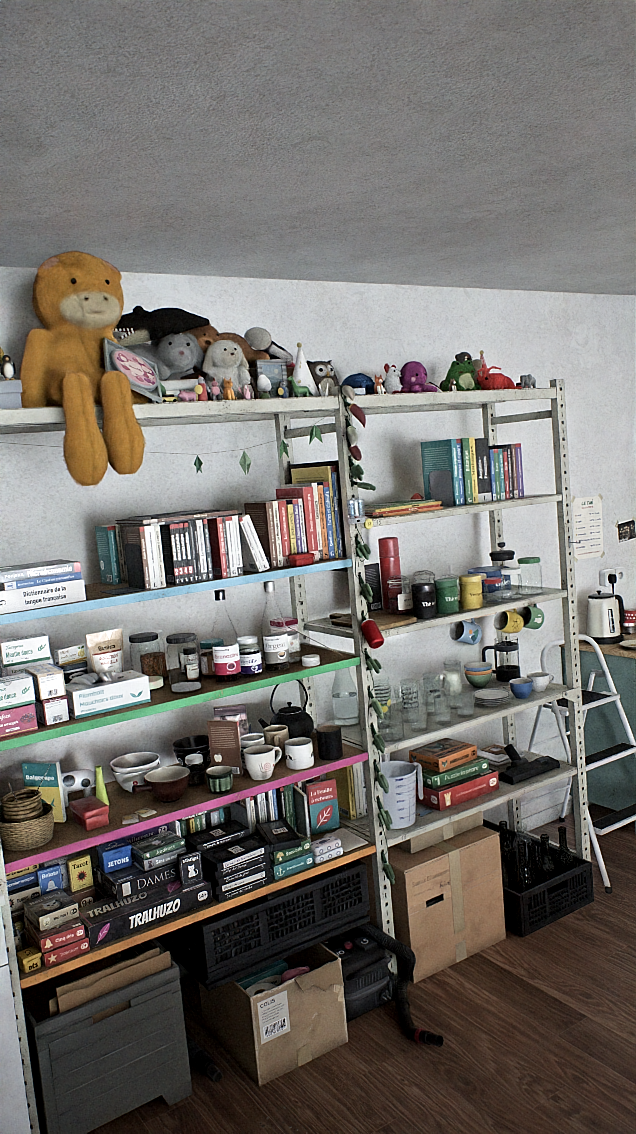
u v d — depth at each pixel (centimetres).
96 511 300.1
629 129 205.0
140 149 190.7
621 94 183.6
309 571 278.1
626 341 446.2
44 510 290.5
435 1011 292.2
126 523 262.3
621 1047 267.1
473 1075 260.7
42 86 156.7
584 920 339.6
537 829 423.5
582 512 433.9
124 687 251.4
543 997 294.5
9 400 227.5
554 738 398.6
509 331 401.5
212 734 283.1
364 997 288.8
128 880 260.7
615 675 404.5
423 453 332.6
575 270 368.6
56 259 242.3
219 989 280.2
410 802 308.6
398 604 320.3
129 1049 250.7
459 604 332.8
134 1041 251.6
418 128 192.7
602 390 438.0
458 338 385.0
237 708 297.9
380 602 335.7
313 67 158.6
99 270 243.9
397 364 367.4
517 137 203.8
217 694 262.3
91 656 265.8
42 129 175.5
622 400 446.6
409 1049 274.6
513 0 141.0
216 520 262.6
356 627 289.9
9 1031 216.2
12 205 220.6
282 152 200.1
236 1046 274.8
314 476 296.1
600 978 302.2
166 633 316.3
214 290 320.3
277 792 307.8
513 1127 239.4
